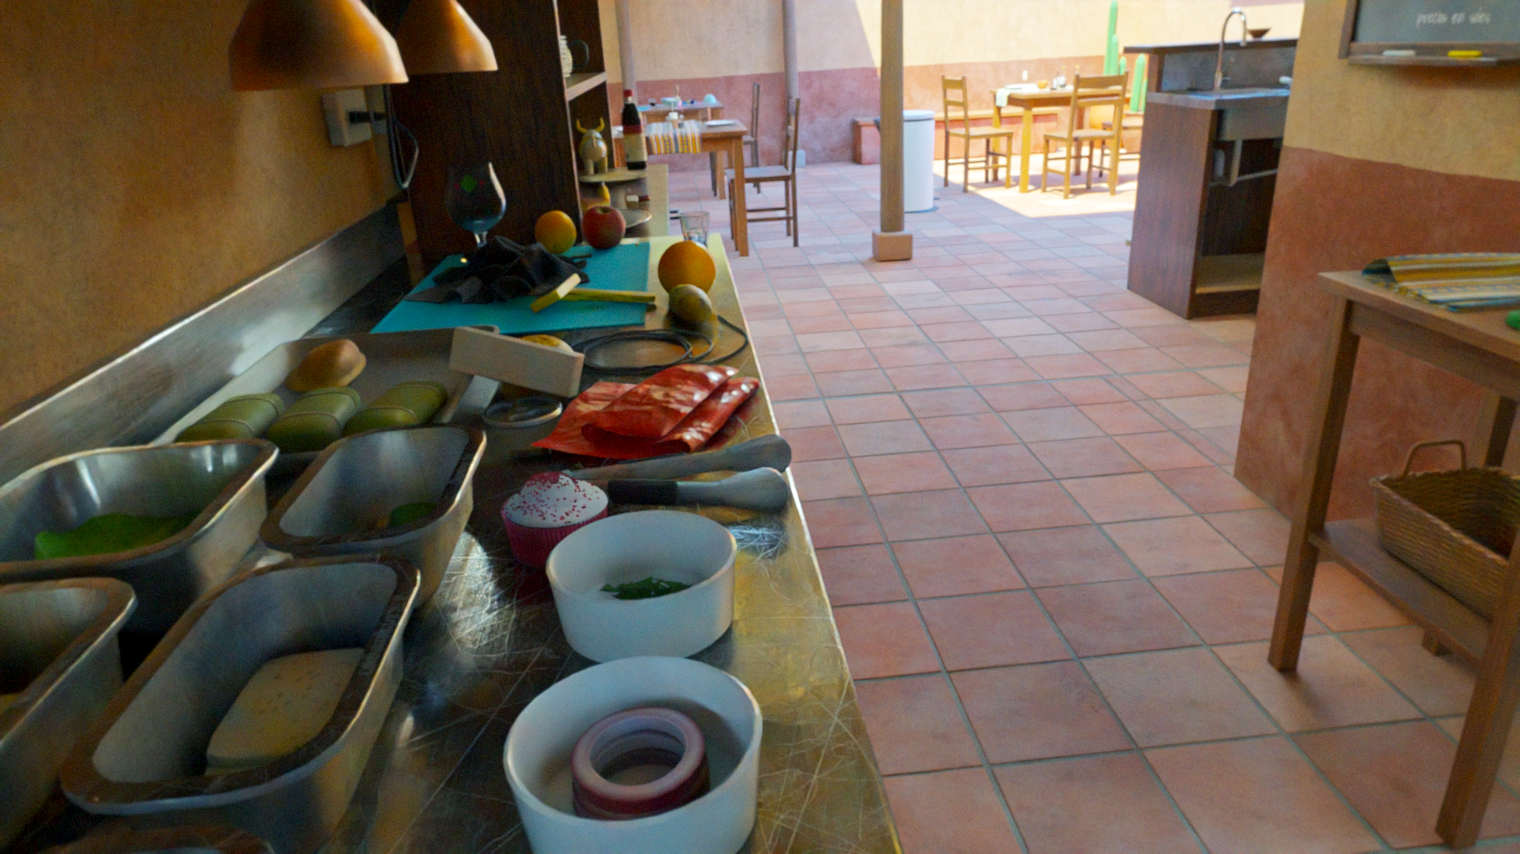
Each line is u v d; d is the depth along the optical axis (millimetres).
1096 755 1740
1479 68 1808
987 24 9787
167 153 920
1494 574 1463
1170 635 2063
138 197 864
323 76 752
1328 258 2273
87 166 793
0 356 675
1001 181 8305
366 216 1438
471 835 404
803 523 649
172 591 541
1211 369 3606
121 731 384
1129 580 2279
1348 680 1895
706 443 787
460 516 617
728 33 9591
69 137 772
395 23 1140
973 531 2536
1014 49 9902
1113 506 2626
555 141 1725
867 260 5655
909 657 2037
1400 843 1519
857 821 400
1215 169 4347
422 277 1443
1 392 673
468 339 893
